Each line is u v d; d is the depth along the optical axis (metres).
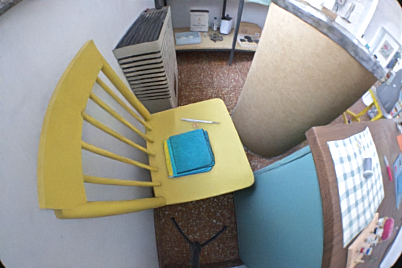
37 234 0.070
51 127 0.117
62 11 0.121
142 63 0.463
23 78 0.090
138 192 0.560
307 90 0.370
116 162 0.419
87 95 0.221
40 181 0.080
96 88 0.323
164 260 0.618
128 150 0.526
